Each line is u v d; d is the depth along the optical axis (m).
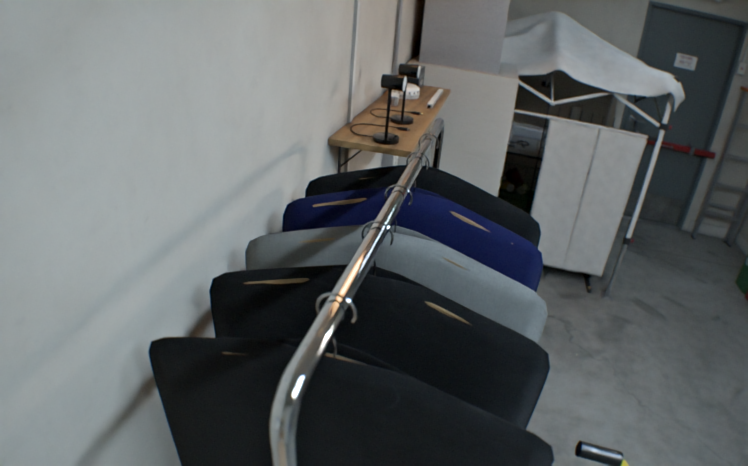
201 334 0.867
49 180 0.465
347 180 1.096
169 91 0.643
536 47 2.968
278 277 0.716
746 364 2.642
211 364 0.580
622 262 3.722
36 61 0.414
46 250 0.476
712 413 2.281
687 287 3.439
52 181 0.469
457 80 2.250
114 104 0.541
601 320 3.014
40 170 0.450
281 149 1.080
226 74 0.783
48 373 0.499
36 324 0.474
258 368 0.557
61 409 0.525
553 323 2.964
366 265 0.557
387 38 1.840
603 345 2.787
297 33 1.025
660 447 2.088
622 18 3.731
